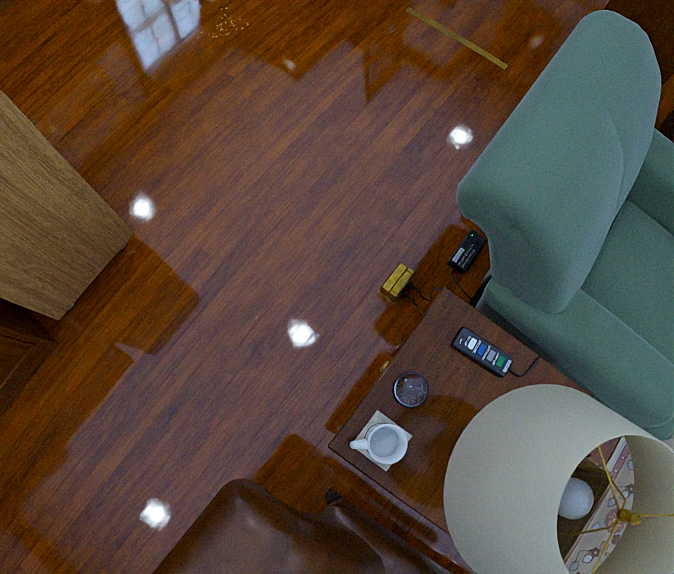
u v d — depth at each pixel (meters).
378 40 2.092
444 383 1.056
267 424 1.582
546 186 0.871
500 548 0.540
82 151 1.860
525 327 1.153
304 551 0.683
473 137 1.953
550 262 0.927
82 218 1.343
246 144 1.893
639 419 1.117
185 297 1.697
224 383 1.615
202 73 1.996
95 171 1.833
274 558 0.664
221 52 2.036
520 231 0.895
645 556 0.527
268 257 1.756
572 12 2.249
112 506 1.468
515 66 2.092
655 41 1.233
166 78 1.983
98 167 1.839
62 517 1.442
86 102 1.935
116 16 2.099
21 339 1.399
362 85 2.006
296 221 1.802
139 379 1.603
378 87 2.007
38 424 1.532
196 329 1.665
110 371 1.605
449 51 2.094
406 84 2.020
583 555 1.473
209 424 1.572
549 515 0.465
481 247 1.757
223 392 1.606
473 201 0.927
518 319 1.146
